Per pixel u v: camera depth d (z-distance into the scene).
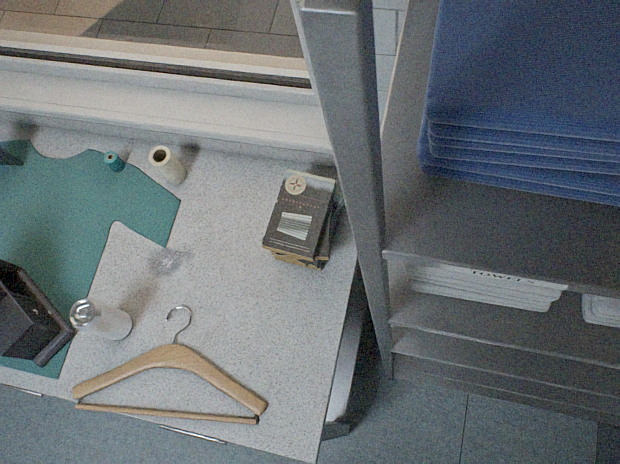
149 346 1.162
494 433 1.825
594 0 0.393
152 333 1.171
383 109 0.991
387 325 0.837
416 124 0.515
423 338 1.132
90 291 1.226
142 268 1.225
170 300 1.190
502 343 0.774
